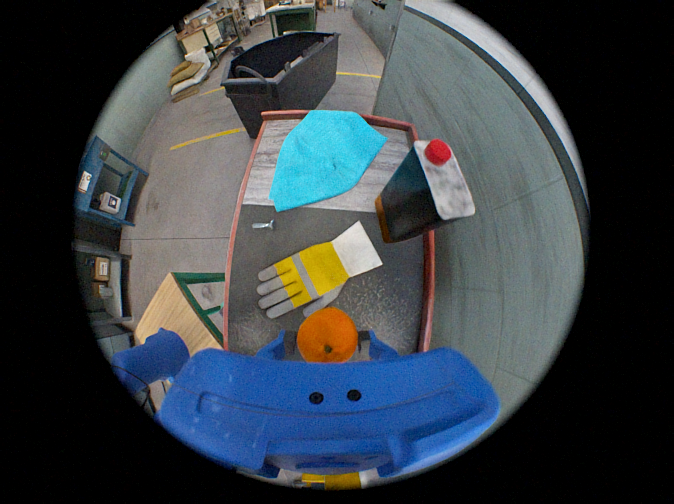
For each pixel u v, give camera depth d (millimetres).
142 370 158
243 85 804
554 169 137
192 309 364
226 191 1282
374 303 319
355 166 382
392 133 418
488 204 344
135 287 1019
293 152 388
